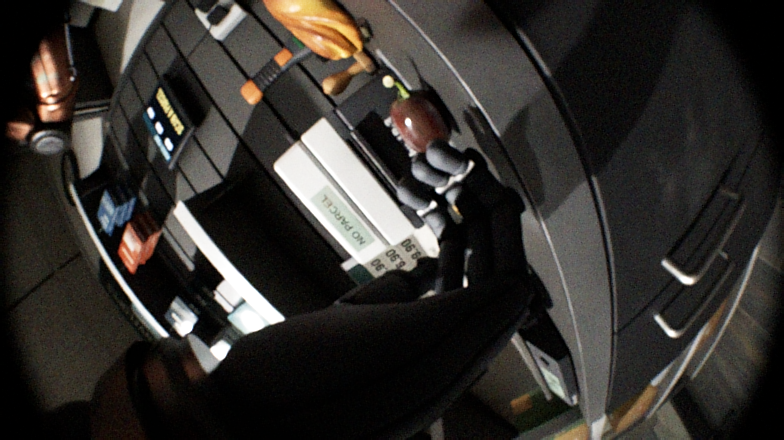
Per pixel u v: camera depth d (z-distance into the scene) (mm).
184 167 480
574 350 175
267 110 437
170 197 519
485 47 79
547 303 191
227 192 451
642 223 106
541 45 74
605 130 86
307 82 416
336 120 214
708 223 100
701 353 420
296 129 457
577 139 94
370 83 199
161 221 545
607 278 125
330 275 594
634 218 105
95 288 676
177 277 628
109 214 369
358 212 256
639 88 72
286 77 409
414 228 264
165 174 485
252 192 511
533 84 84
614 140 88
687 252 114
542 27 69
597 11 57
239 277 403
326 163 232
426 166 106
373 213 256
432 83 127
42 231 362
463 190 112
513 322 58
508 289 61
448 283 108
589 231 112
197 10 279
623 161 92
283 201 520
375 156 221
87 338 503
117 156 445
